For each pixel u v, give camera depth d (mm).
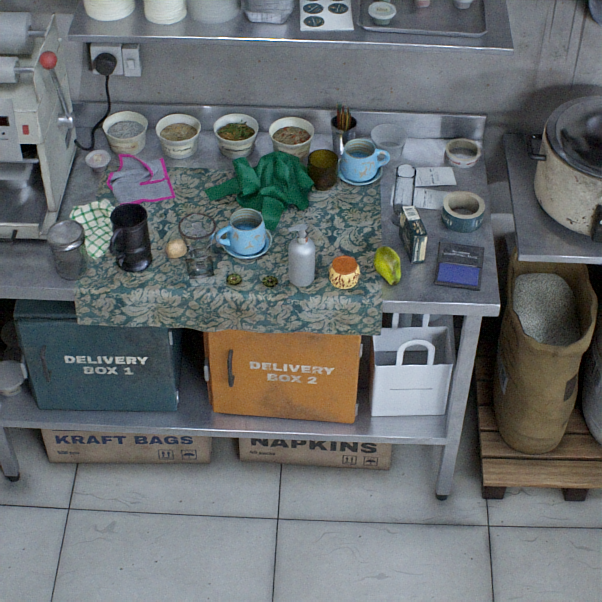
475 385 3647
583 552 3242
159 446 3375
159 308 2757
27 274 2761
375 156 2958
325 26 2657
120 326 2934
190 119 3084
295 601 3129
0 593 3123
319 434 3149
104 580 3161
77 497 3348
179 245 2773
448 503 3355
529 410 3204
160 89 3067
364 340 3383
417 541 3265
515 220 2888
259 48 2964
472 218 2849
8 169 2819
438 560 3222
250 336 2944
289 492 3375
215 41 2633
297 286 2746
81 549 3228
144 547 3237
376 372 3056
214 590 3148
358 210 2931
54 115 2801
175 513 3318
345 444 3354
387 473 3425
